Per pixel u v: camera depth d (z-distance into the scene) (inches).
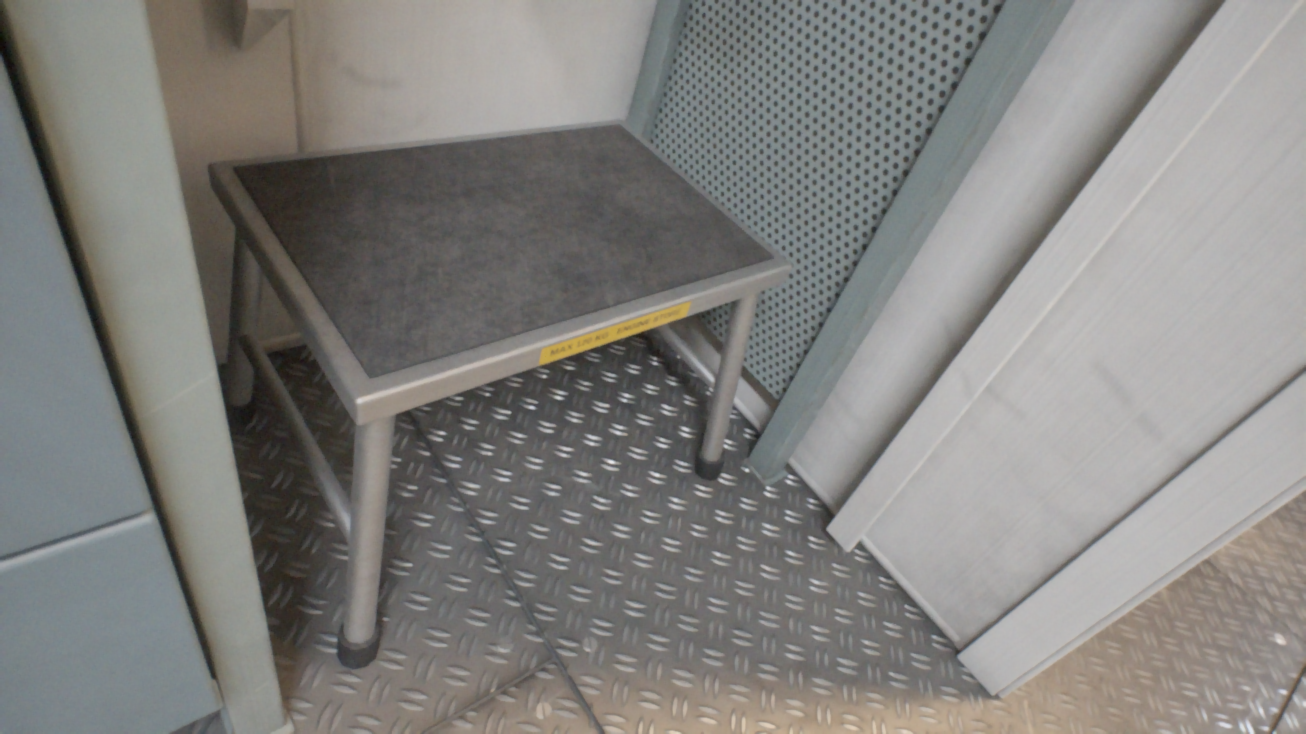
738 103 31.47
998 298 26.18
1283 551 42.78
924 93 24.93
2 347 9.32
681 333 40.85
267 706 21.45
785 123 29.81
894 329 29.92
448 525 29.69
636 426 36.29
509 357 20.08
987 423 27.80
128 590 13.67
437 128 30.90
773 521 34.28
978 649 30.48
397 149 25.55
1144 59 20.98
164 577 14.02
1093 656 33.59
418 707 24.56
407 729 24.00
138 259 10.30
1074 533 26.28
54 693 14.41
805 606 31.41
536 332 20.89
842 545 32.72
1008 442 27.34
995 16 22.52
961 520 29.83
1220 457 21.84
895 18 25.02
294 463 29.85
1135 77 21.26
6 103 7.67
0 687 13.42
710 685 27.79
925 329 28.81
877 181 27.22
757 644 29.53
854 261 28.96
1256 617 38.24
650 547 31.47
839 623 31.26
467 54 29.41
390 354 18.71
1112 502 24.95
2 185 8.13
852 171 27.94
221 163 22.58
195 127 25.25
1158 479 23.63
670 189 28.63
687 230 26.79
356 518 21.11
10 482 10.69
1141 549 24.31
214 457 13.65
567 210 25.64
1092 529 25.74
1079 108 22.59
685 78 33.54
